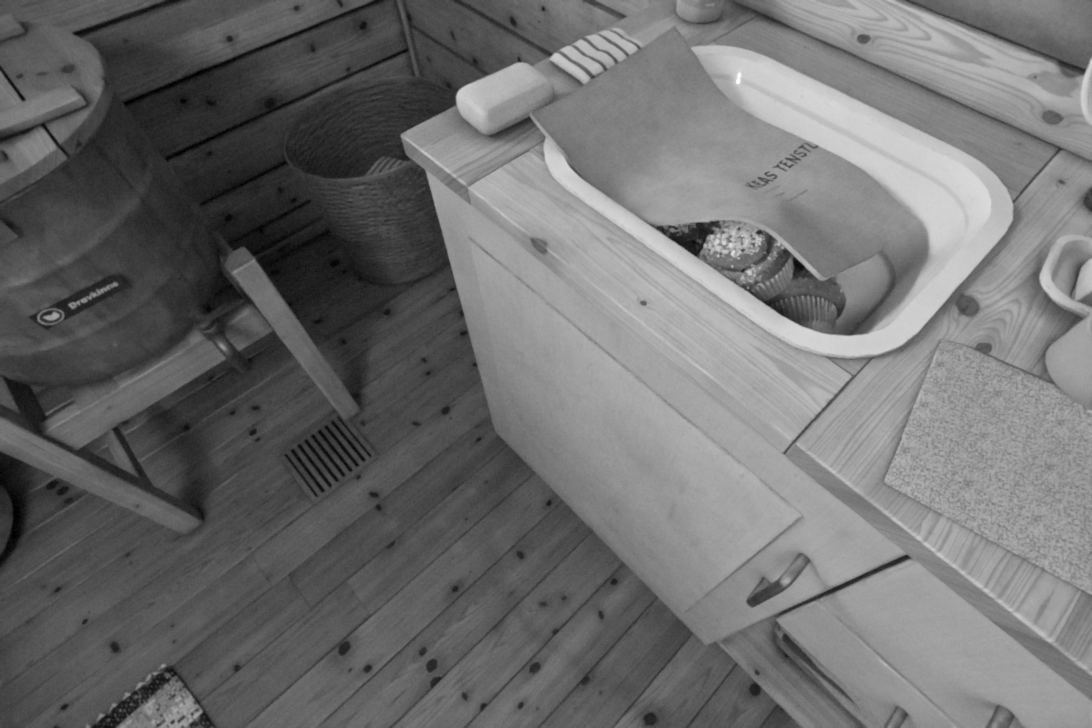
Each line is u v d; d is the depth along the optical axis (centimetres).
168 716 103.8
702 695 106.1
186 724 103.1
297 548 120.5
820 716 96.0
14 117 67.2
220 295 157.6
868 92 65.7
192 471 129.7
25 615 113.3
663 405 56.0
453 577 117.4
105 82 73.9
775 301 55.9
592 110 62.4
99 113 71.6
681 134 66.0
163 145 126.7
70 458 90.6
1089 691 34.9
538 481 128.6
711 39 71.8
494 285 70.3
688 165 63.4
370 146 157.4
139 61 114.2
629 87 64.6
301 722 103.7
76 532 122.3
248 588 116.2
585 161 60.0
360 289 158.8
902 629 48.7
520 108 60.2
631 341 53.2
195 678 107.5
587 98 62.4
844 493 41.2
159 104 121.2
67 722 103.7
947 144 59.9
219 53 123.0
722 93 69.4
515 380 88.9
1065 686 37.7
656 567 94.5
